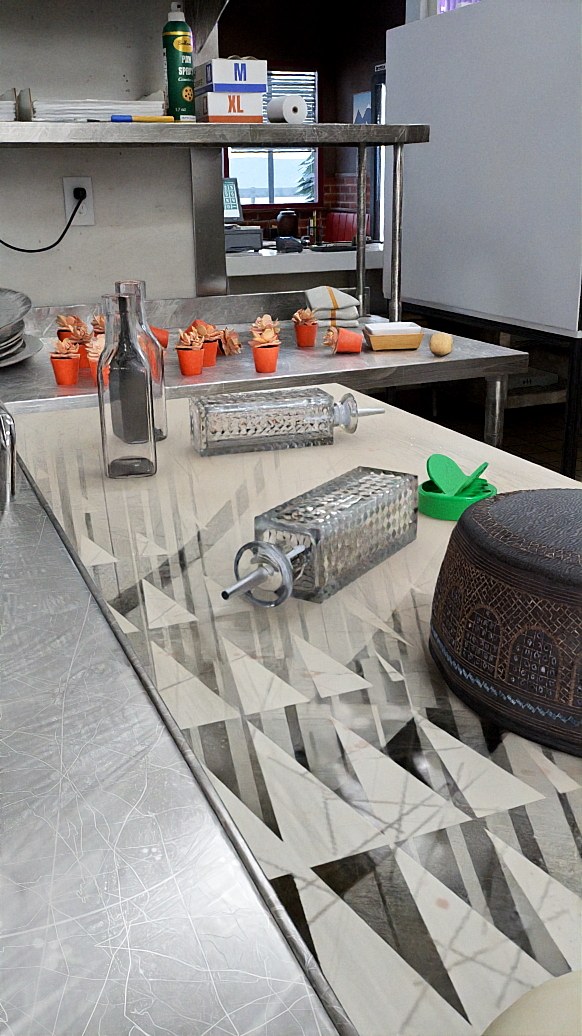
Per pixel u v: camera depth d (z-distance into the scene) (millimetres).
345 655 553
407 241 3869
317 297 2470
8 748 289
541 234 3073
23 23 2221
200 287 2547
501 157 3214
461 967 332
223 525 769
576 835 398
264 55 8505
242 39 8394
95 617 388
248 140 2168
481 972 330
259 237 4636
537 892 367
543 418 5196
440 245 3642
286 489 856
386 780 437
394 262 2445
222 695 512
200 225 2499
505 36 3107
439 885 371
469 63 3311
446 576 525
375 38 8064
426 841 396
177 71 2128
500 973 330
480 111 3289
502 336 4561
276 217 8962
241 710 497
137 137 2075
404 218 3866
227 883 238
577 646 441
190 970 210
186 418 1125
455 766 447
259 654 556
